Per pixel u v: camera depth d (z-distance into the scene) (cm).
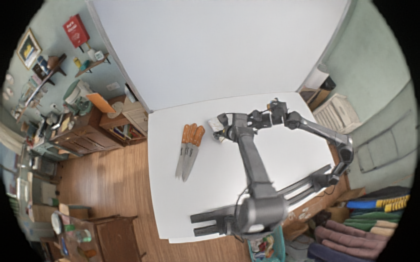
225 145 70.6
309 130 39.8
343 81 91.2
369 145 77.3
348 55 67.4
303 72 70.3
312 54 53.8
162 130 75.1
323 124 122.2
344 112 84.7
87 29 41.3
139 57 44.1
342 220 70.7
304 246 66.1
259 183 22.1
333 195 114.8
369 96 56.3
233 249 99.2
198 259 93.4
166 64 52.3
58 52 38.0
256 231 20.8
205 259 93.5
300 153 67.1
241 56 56.0
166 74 57.8
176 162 66.3
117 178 135.1
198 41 44.9
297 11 29.3
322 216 93.2
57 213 42.5
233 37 45.2
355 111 83.0
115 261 45.0
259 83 77.9
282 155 67.1
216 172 63.8
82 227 45.2
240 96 87.3
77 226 44.1
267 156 67.2
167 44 42.8
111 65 81.1
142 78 55.3
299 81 79.9
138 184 133.7
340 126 92.7
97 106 92.9
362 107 70.6
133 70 49.1
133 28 31.1
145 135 134.3
